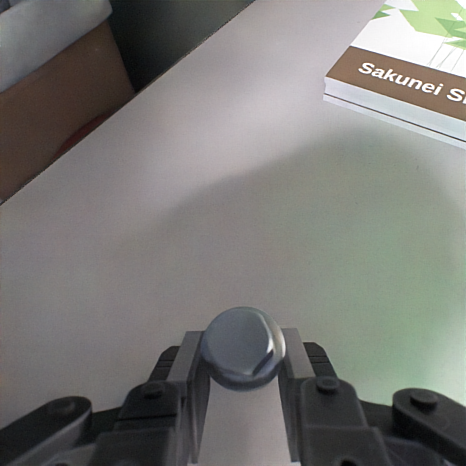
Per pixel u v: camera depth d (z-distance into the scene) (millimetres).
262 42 241
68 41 620
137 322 160
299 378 92
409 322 145
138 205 191
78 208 195
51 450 72
